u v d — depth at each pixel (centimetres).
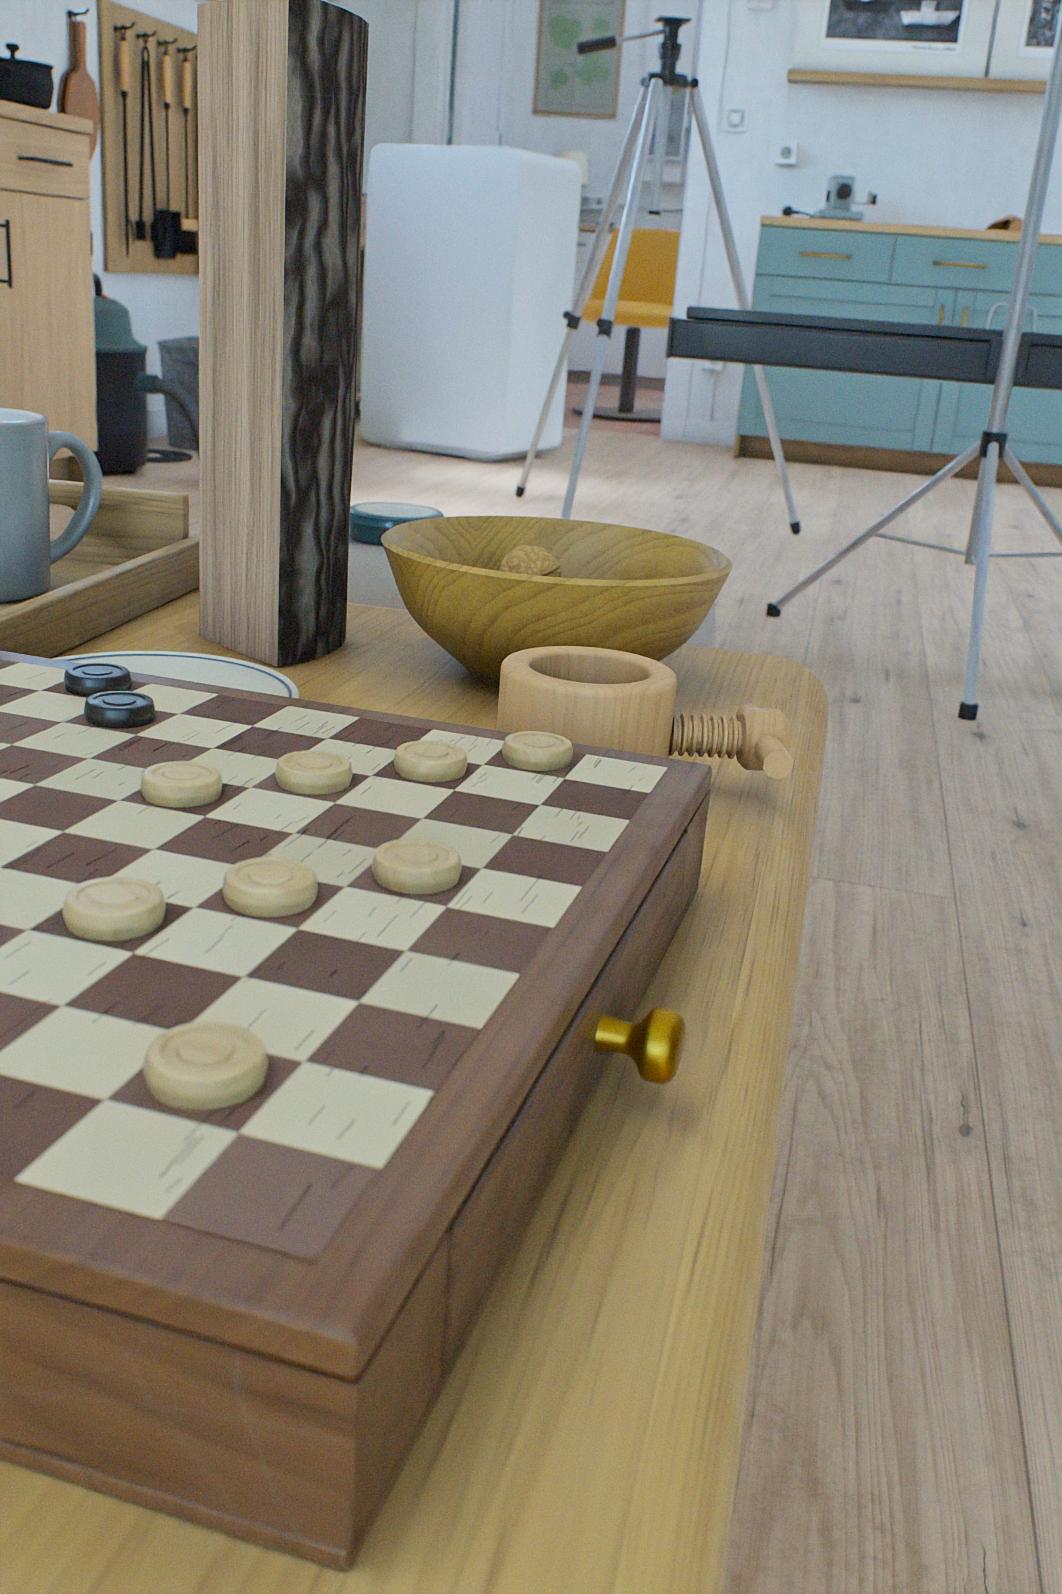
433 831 40.2
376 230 436.1
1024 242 217.3
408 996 31.0
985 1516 70.8
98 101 380.9
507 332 422.9
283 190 65.1
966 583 306.5
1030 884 148.9
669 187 780.1
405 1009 30.4
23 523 76.4
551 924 35.0
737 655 82.1
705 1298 30.5
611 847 40.1
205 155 68.8
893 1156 99.9
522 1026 30.2
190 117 434.6
